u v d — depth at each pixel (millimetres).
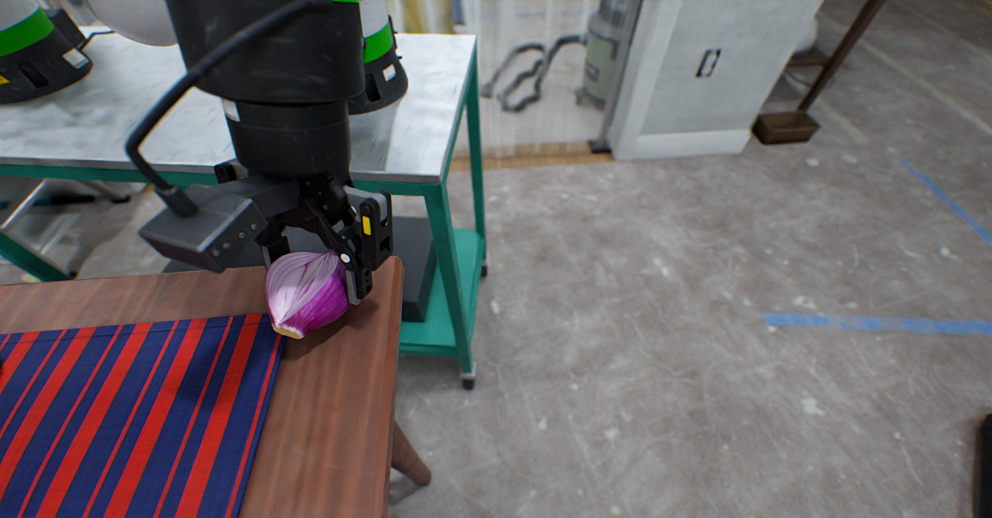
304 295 315
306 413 303
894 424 998
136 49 708
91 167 523
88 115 575
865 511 884
